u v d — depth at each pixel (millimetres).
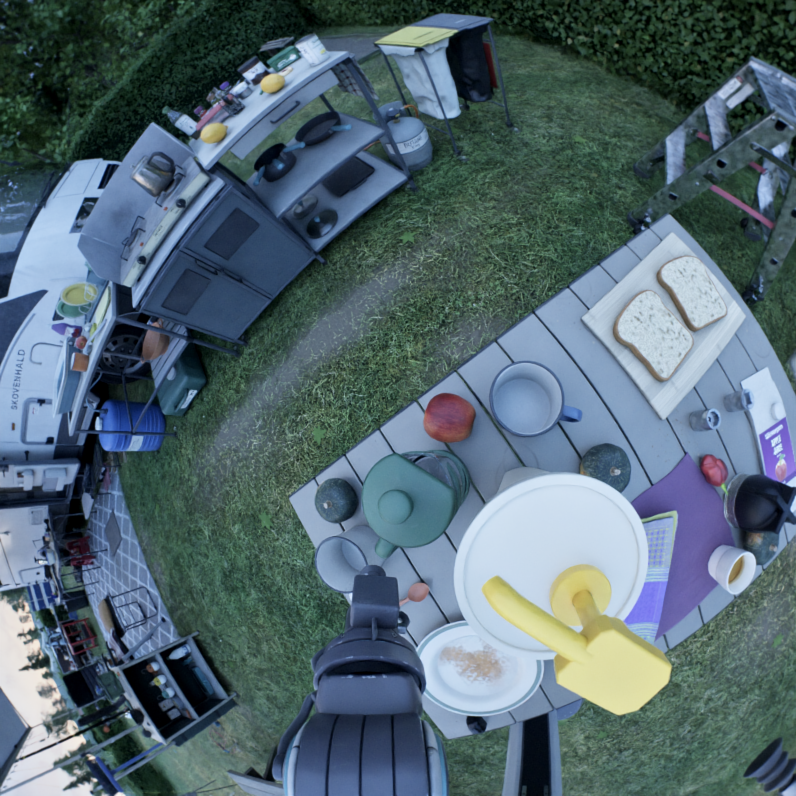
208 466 1670
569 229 894
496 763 920
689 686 586
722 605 226
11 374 998
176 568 1880
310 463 1356
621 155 718
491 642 172
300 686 1404
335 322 1318
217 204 766
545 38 592
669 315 270
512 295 1011
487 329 1045
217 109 568
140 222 853
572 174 847
